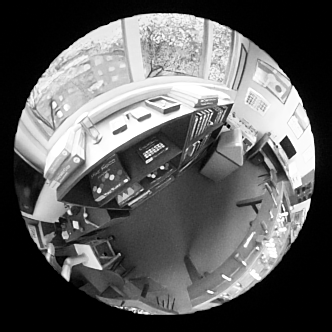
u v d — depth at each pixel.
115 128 0.271
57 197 0.151
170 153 0.630
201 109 0.371
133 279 0.420
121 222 0.990
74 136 0.228
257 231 0.260
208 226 0.927
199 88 0.397
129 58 0.192
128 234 0.904
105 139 0.274
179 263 0.655
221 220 0.941
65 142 0.155
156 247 0.818
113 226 0.945
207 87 0.622
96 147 0.258
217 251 0.678
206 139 0.973
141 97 0.431
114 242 0.808
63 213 0.482
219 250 0.679
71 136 0.200
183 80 0.500
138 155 0.631
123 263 0.613
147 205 1.128
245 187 1.138
